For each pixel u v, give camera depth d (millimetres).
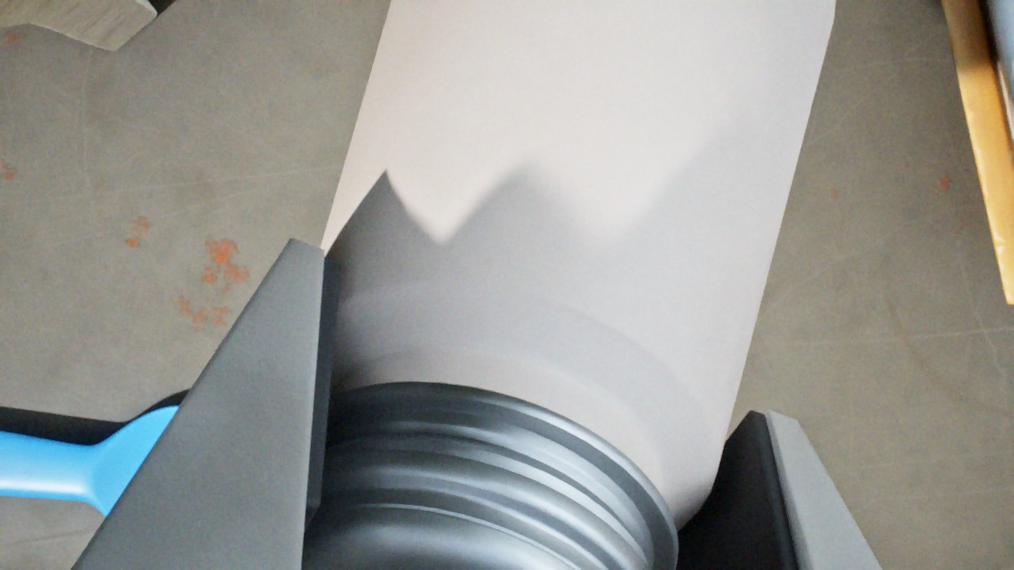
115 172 368
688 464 162
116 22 346
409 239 158
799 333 363
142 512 120
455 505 141
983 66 323
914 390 363
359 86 365
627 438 155
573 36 172
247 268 368
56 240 370
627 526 151
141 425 364
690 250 163
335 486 145
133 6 345
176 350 370
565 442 147
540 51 171
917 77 359
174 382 371
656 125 168
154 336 370
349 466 144
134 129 368
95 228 369
